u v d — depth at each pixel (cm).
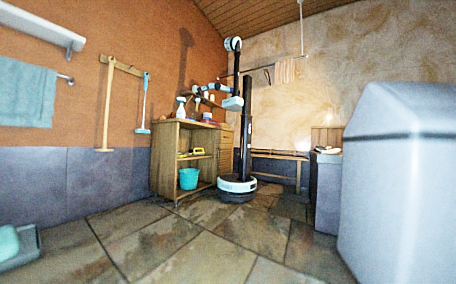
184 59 155.3
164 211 98.5
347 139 60.2
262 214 100.9
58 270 44.7
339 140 152.6
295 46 182.8
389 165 38.4
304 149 173.2
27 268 42.6
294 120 181.0
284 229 82.5
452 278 26.6
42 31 57.8
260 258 60.1
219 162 154.5
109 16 89.8
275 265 56.3
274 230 81.4
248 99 127.1
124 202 104.6
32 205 62.6
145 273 49.3
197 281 48.1
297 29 181.7
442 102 33.7
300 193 148.2
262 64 208.1
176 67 145.9
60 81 71.5
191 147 164.5
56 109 70.9
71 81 72.8
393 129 37.4
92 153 86.8
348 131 60.5
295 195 141.8
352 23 147.7
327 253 62.6
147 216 90.2
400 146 35.0
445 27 103.9
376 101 44.1
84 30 78.7
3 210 53.6
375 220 42.0
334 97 157.4
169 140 107.9
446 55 104.6
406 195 32.3
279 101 192.5
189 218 91.2
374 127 45.0
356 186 53.3
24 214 59.8
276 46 197.2
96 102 87.7
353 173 55.7
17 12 46.6
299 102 178.4
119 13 95.2
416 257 29.4
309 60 173.0
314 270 53.5
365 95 49.6
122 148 103.1
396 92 40.3
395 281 31.7
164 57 132.4
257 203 119.9
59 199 72.4
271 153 172.6
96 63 86.2
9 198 55.5
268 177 196.5
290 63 156.7
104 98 91.7
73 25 73.7
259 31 207.8
